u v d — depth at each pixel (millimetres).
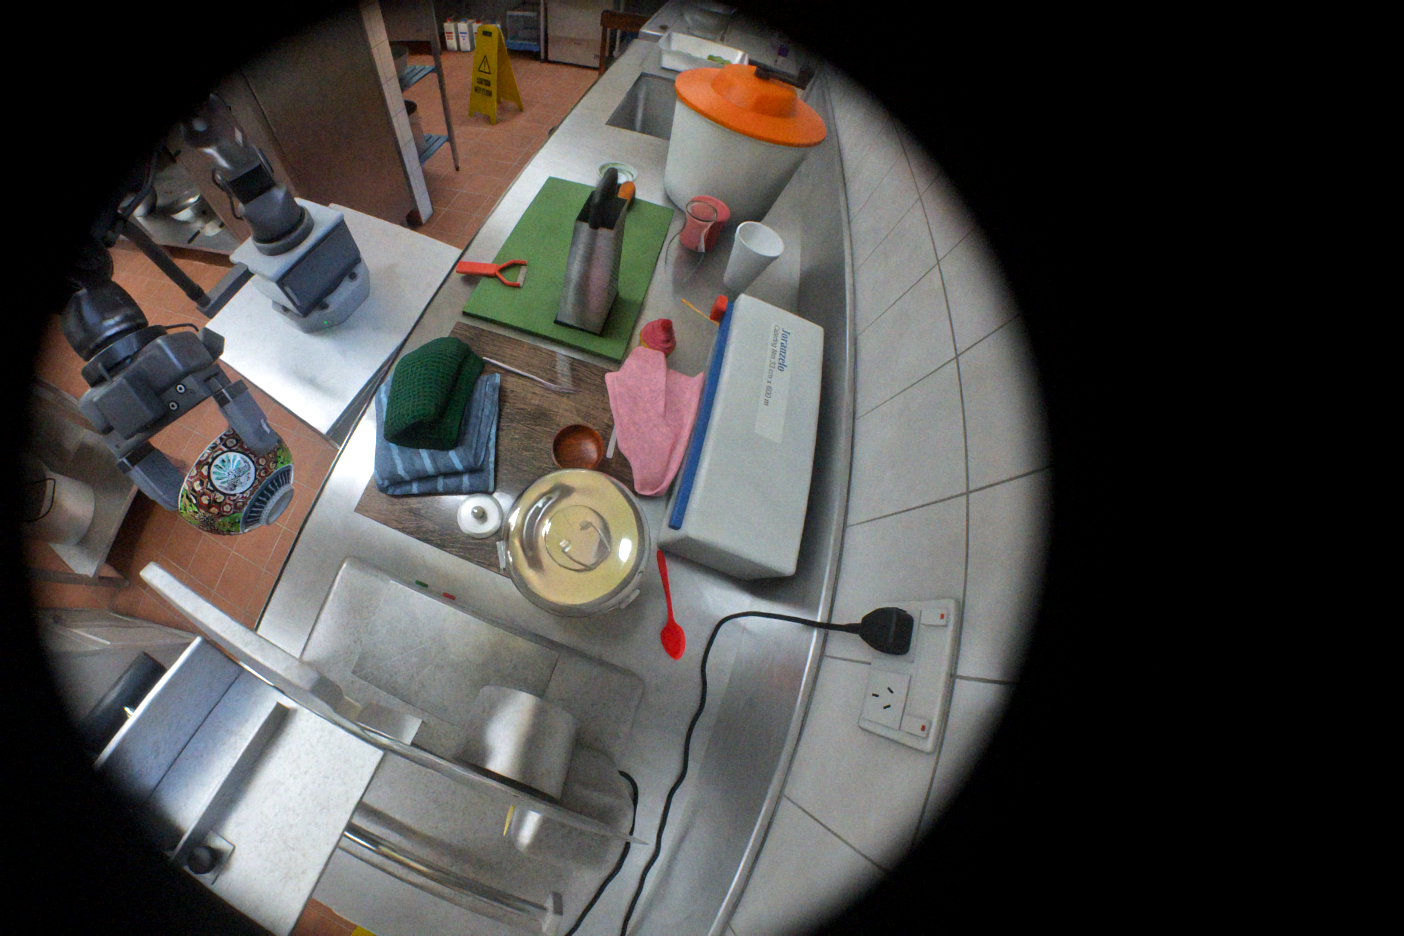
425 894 387
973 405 236
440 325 623
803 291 629
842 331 460
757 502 410
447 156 2113
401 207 1682
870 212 455
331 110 1061
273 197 529
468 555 514
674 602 496
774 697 360
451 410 514
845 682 290
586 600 369
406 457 513
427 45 2794
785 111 482
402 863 316
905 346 340
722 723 433
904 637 231
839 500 380
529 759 226
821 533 390
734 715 417
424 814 359
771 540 398
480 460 525
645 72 933
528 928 321
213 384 233
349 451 559
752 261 561
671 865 377
